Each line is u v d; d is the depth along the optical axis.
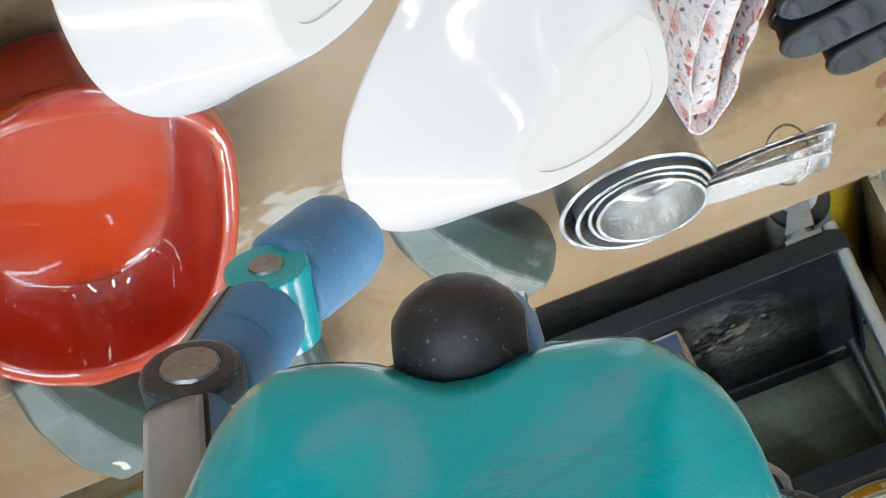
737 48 0.734
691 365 0.182
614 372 0.176
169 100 0.482
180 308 0.882
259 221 0.906
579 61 0.559
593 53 0.562
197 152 0.804
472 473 0.170
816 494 2.473
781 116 0.970
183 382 0.240
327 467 0.173
